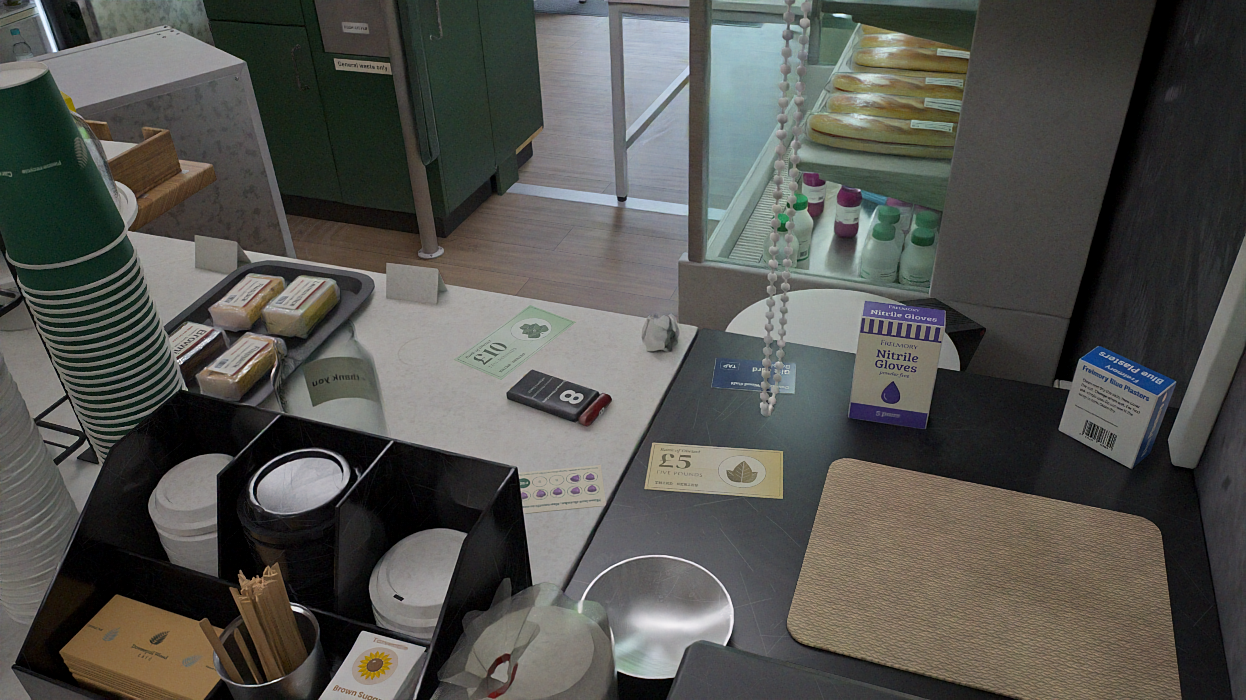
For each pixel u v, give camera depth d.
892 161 1.679
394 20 2.672
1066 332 1.654
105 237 0.733
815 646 0.723
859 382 0.918
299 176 3.222
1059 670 0.695
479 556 0.644
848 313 1.468
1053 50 1.413
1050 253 1.585
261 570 0.697
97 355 0.762
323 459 0.715
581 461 0.908
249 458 0.711
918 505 0.840
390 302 1.157
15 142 0.669
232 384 0.990
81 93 1.968
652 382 1.006
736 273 1.819
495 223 3.280
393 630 0.674
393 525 0.728
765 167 2.401
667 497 0.864
